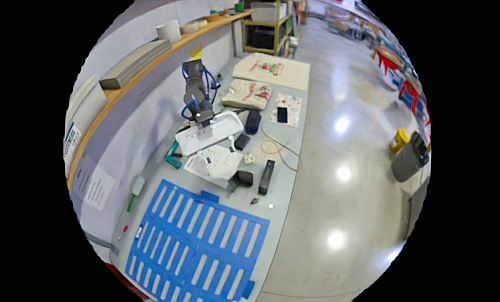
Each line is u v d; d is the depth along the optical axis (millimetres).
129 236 595
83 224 344
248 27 1736
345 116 2269
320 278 1070
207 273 528
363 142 1967
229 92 1175
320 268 1139
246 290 477
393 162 1664
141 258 531
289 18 2293
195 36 592
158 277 487
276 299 986
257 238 622
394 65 2204
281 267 1197
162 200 724
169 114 994
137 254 540
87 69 300
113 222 621
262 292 1049
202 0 785
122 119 631
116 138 619
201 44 1047
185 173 816
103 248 468
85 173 431
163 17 590
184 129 460
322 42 4471
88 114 266
